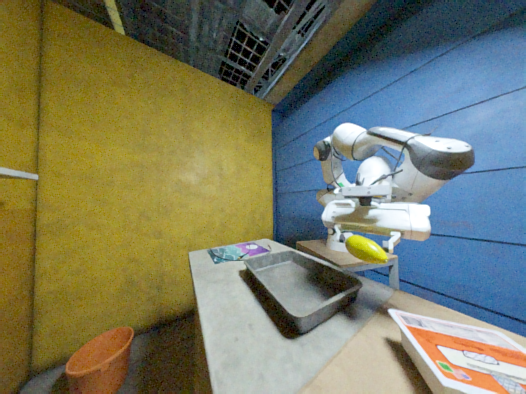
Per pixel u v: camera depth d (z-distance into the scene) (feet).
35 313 2.910
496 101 1.908
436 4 2.322
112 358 2.516
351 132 1.693
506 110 1.850
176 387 2.686
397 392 0.596
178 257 4.306
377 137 1.359
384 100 2.931
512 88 1.803
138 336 3.742
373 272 3.184
